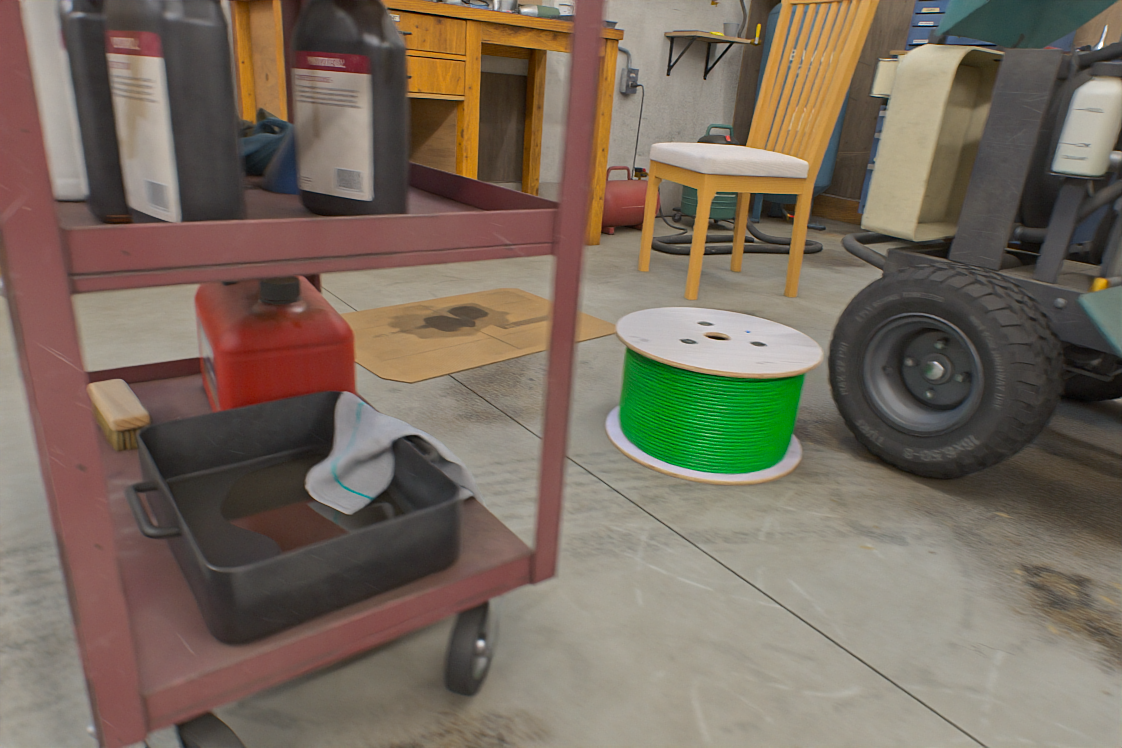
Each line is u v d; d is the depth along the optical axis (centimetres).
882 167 162.5
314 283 131.1
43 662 83.1
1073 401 188.9
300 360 97.7
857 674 91.1
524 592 101.0
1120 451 161.3
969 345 127.9
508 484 128.0
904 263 164.3
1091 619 104.9
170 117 48.4
